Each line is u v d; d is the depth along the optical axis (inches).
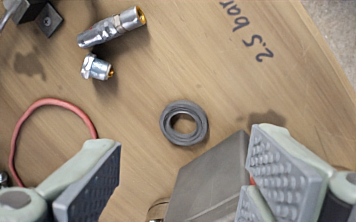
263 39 6.98
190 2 6.79
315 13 34.92
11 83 8.36
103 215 10.47
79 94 8.21
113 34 6.77
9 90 8.49
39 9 6.91
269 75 7.35
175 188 7.85
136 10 6.52
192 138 8.12
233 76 7.47
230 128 8.13
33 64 7.95
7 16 6.84
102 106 8.29
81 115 8.28
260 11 6.70
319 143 8.05
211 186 6.55
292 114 7.75
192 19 6.96
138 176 9.30
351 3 33.70
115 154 3.60
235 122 8.03
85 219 2.46
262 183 3.15
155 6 6.91
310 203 2.16
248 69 7.35
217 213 5.41
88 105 8.33
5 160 10.04
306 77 7.26
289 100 7.58
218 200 5.85
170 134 8.13
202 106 7.93
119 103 8.18
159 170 9.07
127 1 6.92
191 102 7.81
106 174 3.22
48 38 7.55
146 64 7.58
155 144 8.65
